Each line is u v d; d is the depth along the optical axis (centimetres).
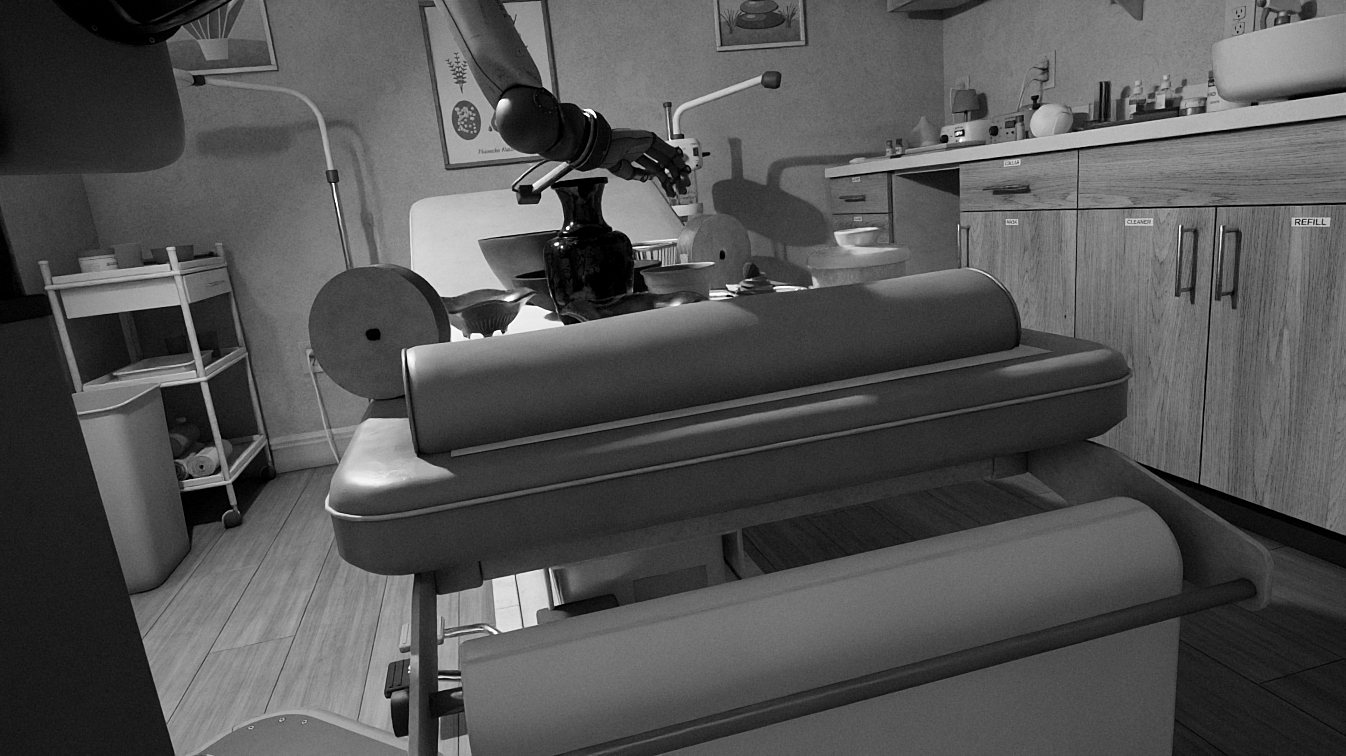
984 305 70.0
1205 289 163.4
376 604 180.5
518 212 204.5
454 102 281.0
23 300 53.2
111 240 264.7
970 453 63.4
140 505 197.3
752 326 65.4
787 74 308.3
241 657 163.8
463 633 135.3
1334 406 142.1
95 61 61.1
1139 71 233.6
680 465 57.3
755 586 53.8
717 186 310.8
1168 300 172.5
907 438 61.7
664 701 49.1
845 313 67.3
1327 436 144.1
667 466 57.0
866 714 53.0
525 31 281.8
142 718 60.8
